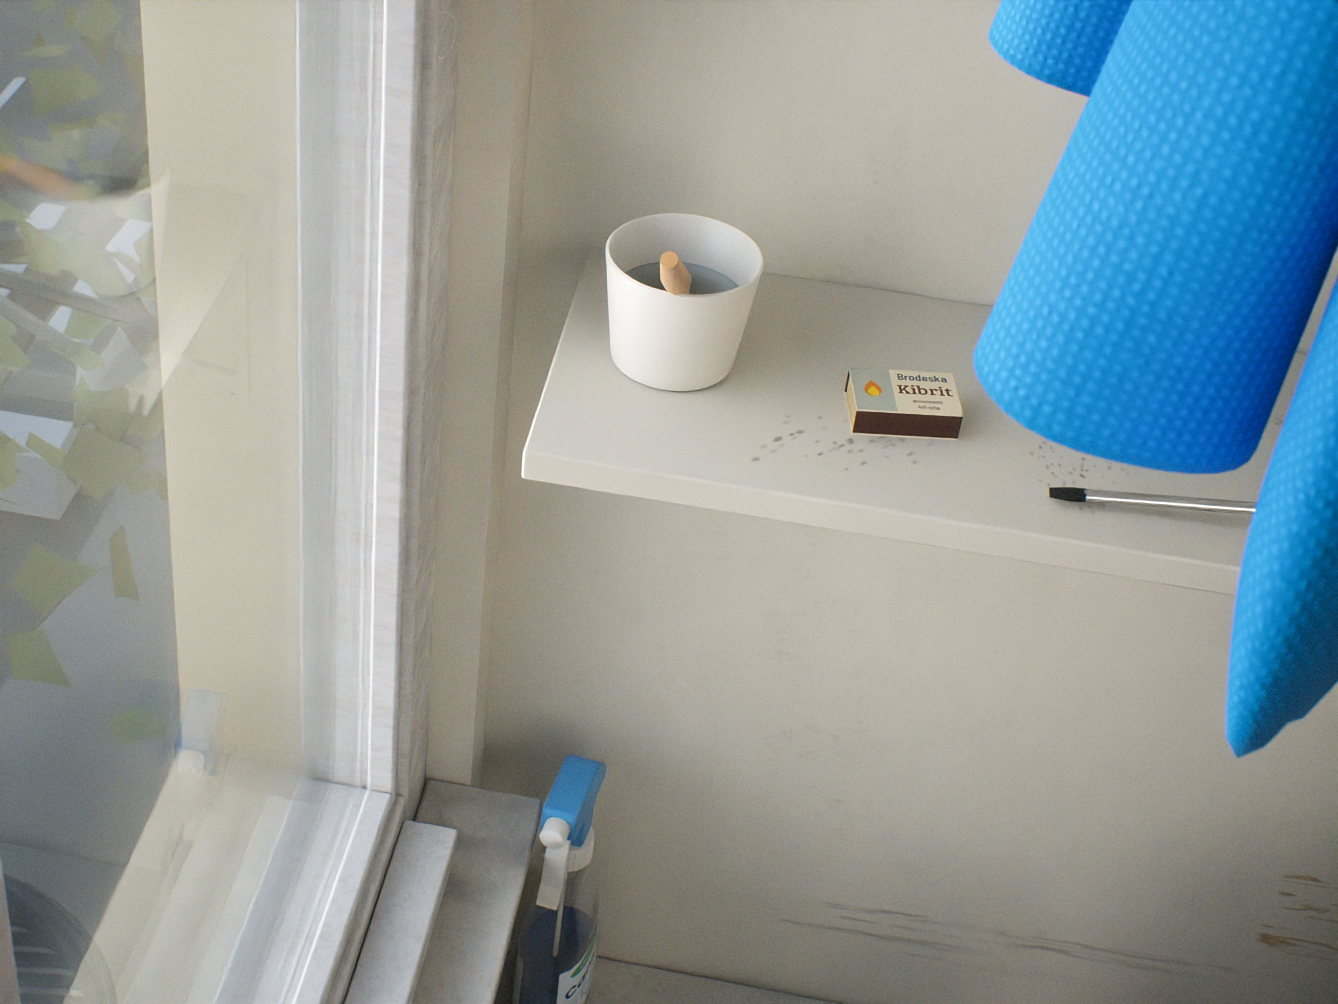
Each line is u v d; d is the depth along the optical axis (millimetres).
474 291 1127
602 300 1108
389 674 1213
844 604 1273
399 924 1219
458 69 1049
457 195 1093
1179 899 1368
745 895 1446
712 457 1000
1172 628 1235
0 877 460
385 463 1119
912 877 1404
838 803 1376
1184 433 382
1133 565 965
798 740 1349
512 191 1099
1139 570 966
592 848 1357
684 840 1425
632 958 1510
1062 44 508
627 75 1088
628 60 1083
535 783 1420
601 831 1436
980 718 1307
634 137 1109
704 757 1374
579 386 1042
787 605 1282
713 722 1354
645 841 1433
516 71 1043
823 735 1342
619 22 1071
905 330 1102
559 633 1333
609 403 1031
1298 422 347
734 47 1067
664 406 1032
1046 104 1052
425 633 1253
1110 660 1259
